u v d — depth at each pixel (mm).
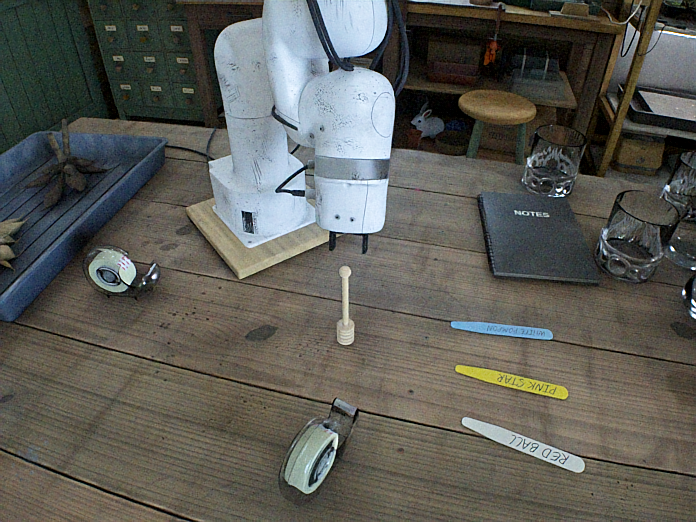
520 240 685
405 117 2622
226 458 441
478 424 467
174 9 2269
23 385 499
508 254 660
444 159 903
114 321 576
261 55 545
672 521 385
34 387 497
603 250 641
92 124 1051
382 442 455
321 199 482
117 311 590
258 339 556
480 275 644
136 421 469
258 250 660
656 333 559
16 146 860
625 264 616
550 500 407
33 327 569
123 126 1036
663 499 401
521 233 699
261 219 661
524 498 409
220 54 542
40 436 451
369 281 634
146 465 433
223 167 692
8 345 543
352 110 428
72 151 914
